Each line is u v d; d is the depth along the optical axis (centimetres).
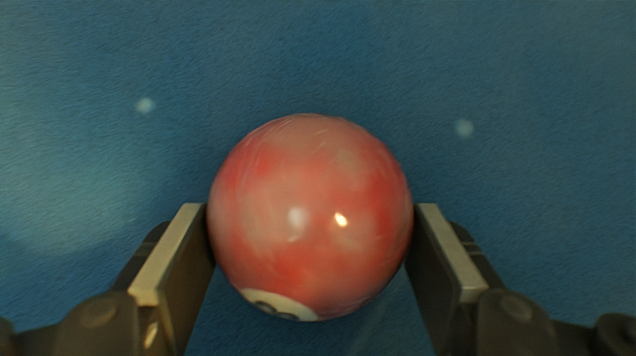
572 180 14.5
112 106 13.6
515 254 13.7
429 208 10.1
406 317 12.9
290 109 14.2
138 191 13.1
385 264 8.5
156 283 7.3
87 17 14.3
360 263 8.0
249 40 14.6
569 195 14.3
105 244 12.6
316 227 7.7
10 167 12.9
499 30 15.7
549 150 14.7
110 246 12.6
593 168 14.6
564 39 15.8
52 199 12.8
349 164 8.2
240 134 13.8
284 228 7.7
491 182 14.2
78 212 12.8
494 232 13.8
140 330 6.2
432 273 8.6
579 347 6.5
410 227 9.3
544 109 15.0
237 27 14.7
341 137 8.6
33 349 6.3
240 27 14.7
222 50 14.5
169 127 13.6
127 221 12.8
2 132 13.1
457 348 7.5
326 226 7.7
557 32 15.9
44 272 12.3
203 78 14.2
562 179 14.4
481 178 14.2
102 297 6.8
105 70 13.9
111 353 5.7
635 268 13.9
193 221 9.3
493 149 14.5
